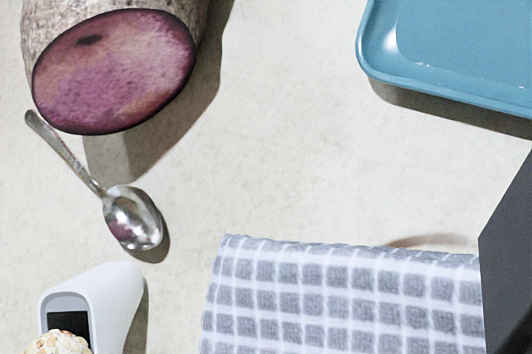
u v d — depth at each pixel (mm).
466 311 391
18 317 628
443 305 396
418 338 405
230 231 553
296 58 550
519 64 474
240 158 558
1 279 642
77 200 619
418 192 497
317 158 531
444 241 485
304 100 542
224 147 566
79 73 545
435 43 499
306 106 541
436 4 503
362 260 418
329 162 527
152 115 596
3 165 660
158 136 593
